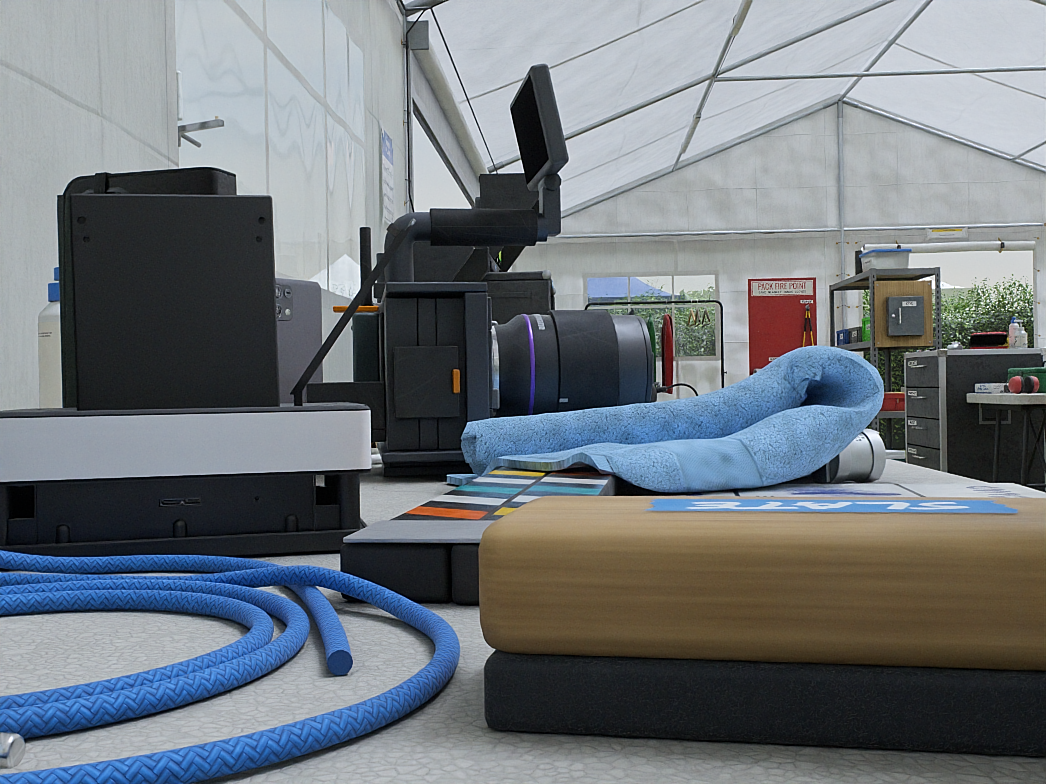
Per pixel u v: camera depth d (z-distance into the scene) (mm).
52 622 262
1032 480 5549
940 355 5569
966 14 7359
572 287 9885
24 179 1224
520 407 689
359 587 265
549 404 688
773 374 539
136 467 347
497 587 171
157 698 185
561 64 5405
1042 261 9646
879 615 160
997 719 158
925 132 9741
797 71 7939
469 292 638
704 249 9813
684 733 167
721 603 164
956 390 5569
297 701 192
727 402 538
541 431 555
